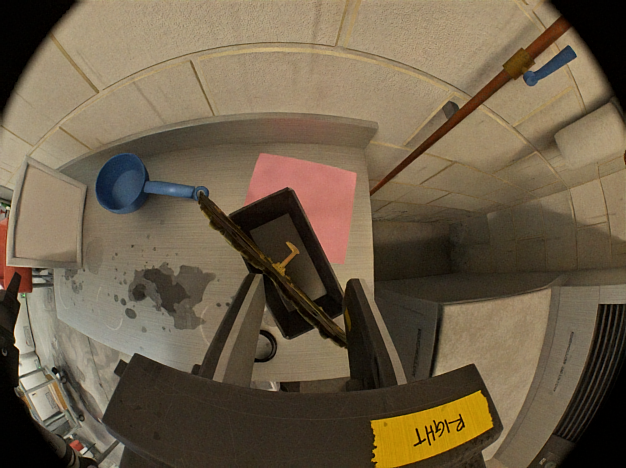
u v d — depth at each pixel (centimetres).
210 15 9.2
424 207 88.8
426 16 8.9
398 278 120.4
